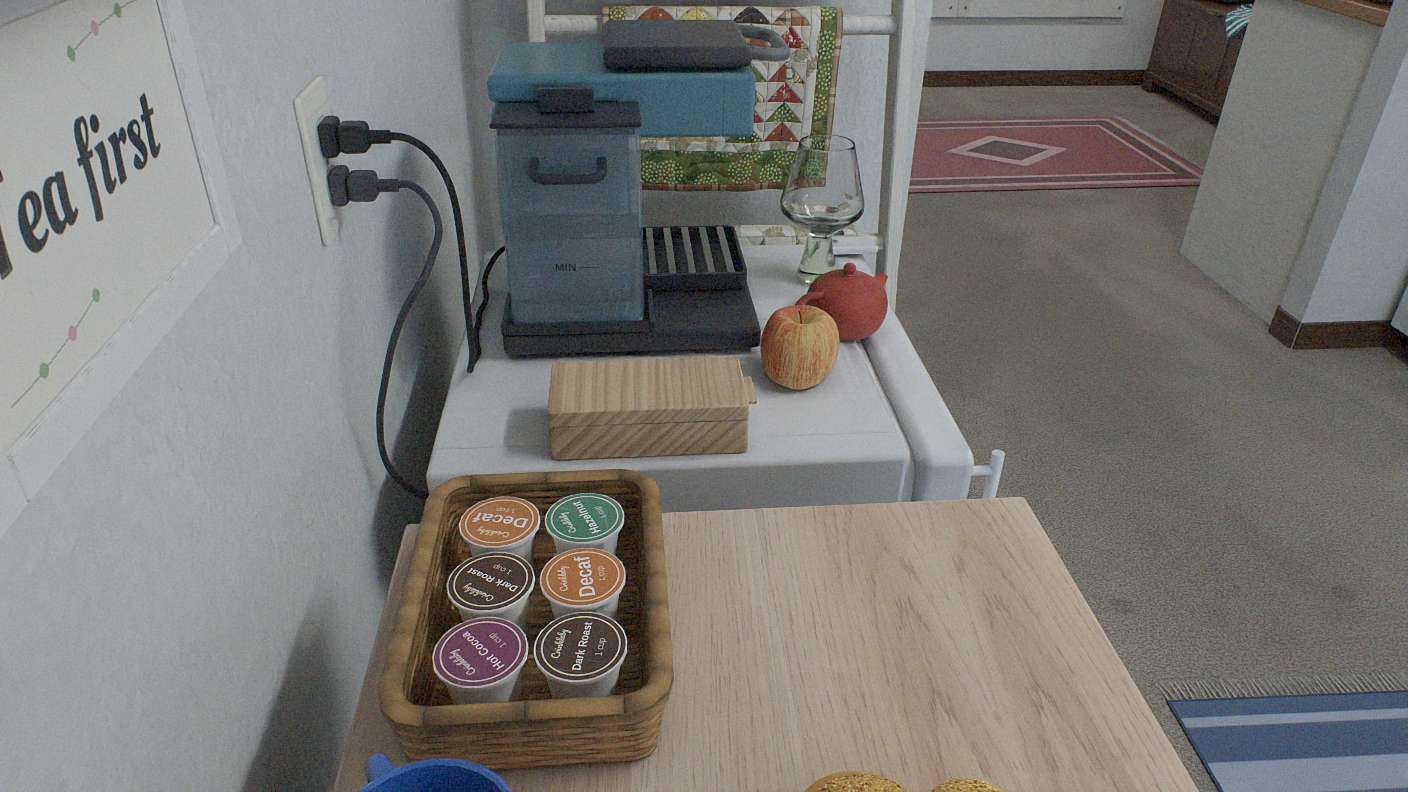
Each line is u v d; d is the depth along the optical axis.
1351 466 2.272
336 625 0.745
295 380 0.672
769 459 0.827
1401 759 1.567
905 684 0.567
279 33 0.663
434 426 1.147
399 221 1.003
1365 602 1.883
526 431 0.856
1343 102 2.559
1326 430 2.402
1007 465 2.253
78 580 0.401
